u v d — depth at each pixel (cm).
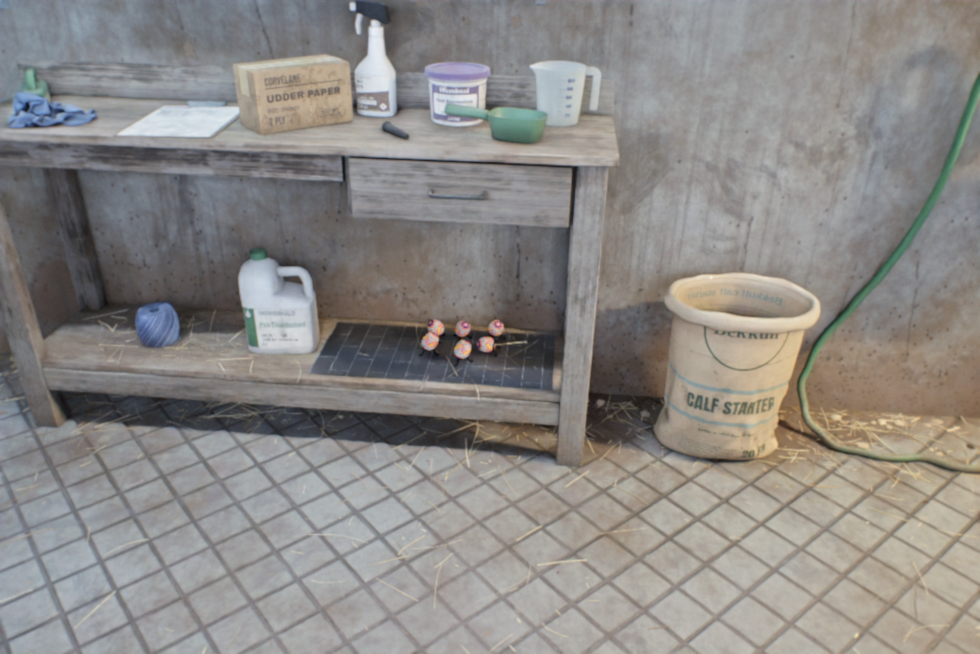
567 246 222.8
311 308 215.9
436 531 190.4
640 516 196.1
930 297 219.1
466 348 213.9
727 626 166.6
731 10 189.4
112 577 176.1
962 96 193.3
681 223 216.1
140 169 184.1
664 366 238.2
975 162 200.5
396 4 196.4
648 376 240.5
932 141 199.1
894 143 200.3
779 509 199.1
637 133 205.6
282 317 213.9
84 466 210.1
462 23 197.0
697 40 193.3
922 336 225.0
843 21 188.0
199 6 201.4
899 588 176.6
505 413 207.1
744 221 214.1
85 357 217.0
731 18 190.2
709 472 211.7
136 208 230.7
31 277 245.9
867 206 208.7
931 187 204.6
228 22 202.6
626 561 182.6
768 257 218.3
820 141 201.9
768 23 189.9
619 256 222.6
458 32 198.1
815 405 239.4
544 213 177.4
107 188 228.6
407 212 180.6
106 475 207.0
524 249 224.5
